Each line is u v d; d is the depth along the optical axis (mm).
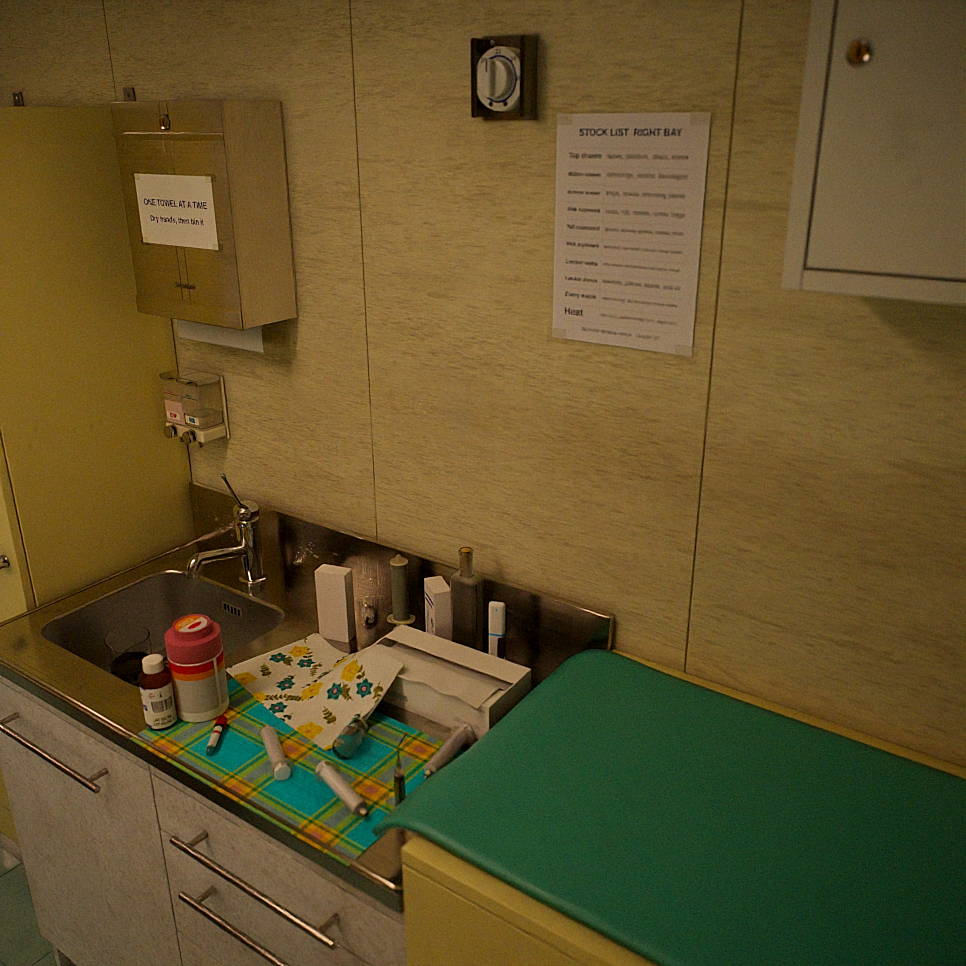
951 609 1133
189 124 1472
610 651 1410
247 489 1881
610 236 1243
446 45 1305
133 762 1414
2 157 1523
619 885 984
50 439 1696
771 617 1279
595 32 1175
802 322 1133
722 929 929
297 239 1588
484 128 1310
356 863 1128
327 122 1472
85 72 1783
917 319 1057
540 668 1534
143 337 1811
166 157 1528
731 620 1317
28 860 1802
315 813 1213
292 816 1208
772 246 1127
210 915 1327
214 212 1500
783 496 1215
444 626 1535
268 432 1788
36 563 1724
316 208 1541
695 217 1168
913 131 863
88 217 1667
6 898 2123
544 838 1050
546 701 1293
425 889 1052
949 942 914
